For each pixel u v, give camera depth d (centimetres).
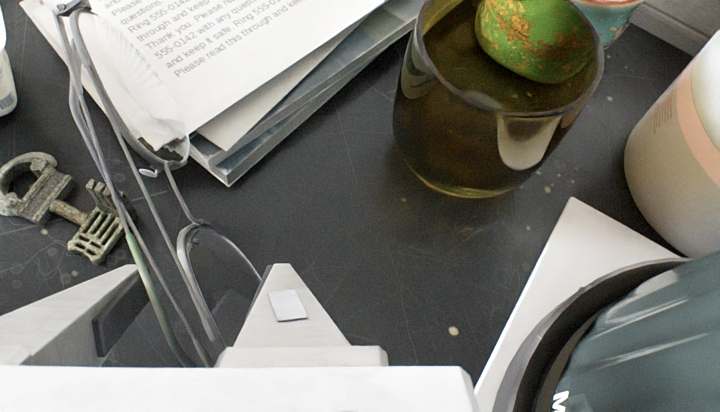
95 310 13.0
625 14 27.9
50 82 29.6
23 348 10.0
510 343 25.0
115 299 13.7
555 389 20.7
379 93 31.4
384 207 28.1
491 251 27.6
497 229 28.2
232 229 26.8
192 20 28.7
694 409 12.9
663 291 18.1
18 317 12.0
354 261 26.7
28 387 7.7
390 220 27.8
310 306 12.7
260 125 27.5
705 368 13.4
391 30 31.1
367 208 28.0
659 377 15.0
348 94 31.2
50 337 11.1
